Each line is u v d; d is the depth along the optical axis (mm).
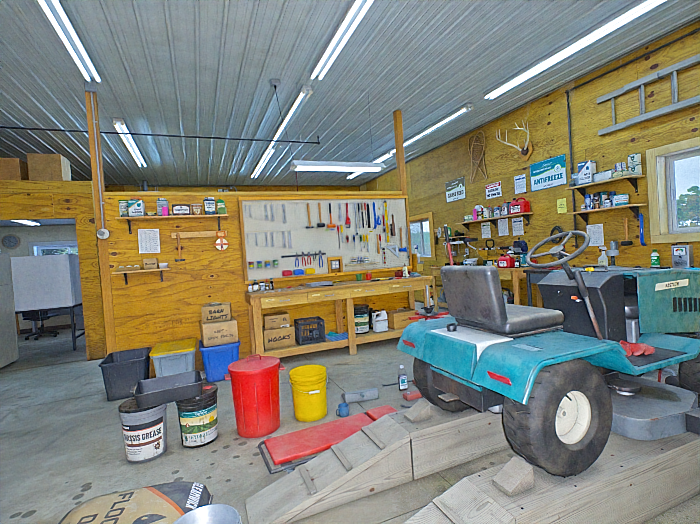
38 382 4526
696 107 3833
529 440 1516
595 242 4889
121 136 5649
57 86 4211
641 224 4329
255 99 4882
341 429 2512
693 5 3524
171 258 4406
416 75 4547
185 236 4445
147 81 4229
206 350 3984
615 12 3568
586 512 1531
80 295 6561
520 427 1543
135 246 4268
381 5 3211
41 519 1986
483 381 1631
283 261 4866
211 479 2230
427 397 2246
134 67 3915
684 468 1783
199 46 3620
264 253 4775
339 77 4455
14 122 5111
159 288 4355
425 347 2053
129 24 3228
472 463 2201
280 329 4531
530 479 1534
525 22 3609
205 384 2848
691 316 2221
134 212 4134
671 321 2148
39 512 2045
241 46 3672
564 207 5260
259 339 4291
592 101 4798
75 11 3006
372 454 2003
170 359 3872
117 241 4202
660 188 4208
